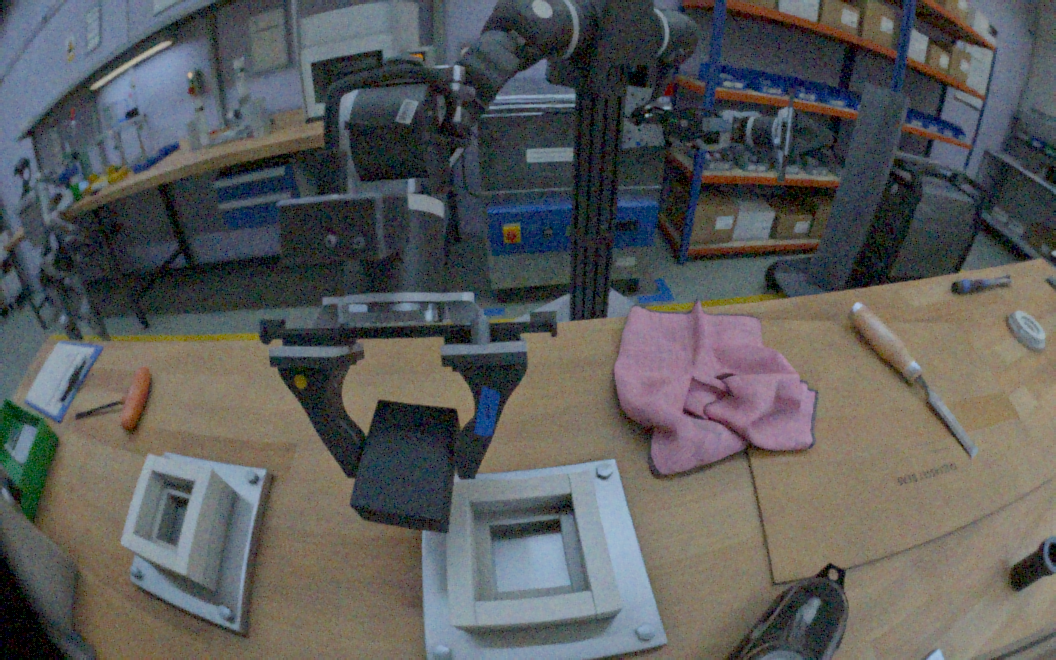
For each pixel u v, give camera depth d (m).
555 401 0.353
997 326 0.457
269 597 0.159
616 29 0.514
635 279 1.913
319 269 1.958
